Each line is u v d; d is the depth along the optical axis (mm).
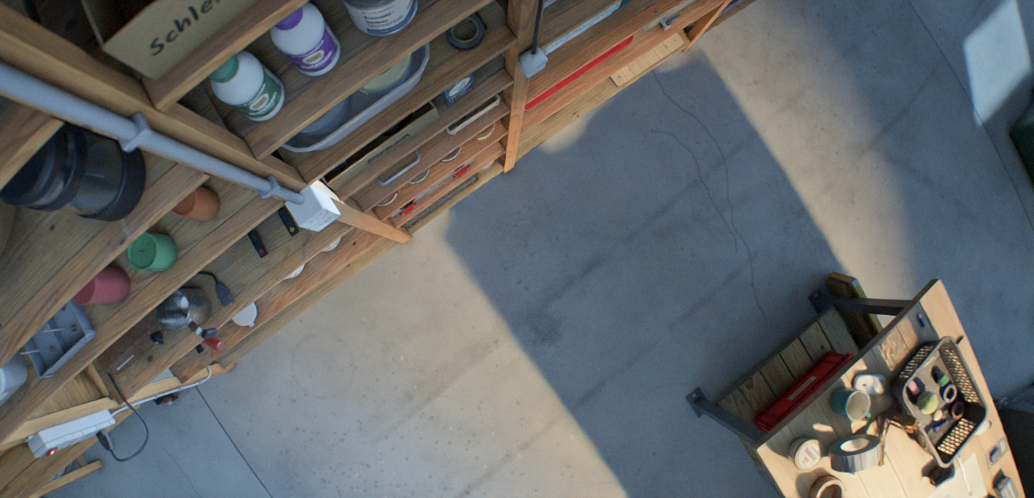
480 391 2293
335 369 2293
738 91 2354
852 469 1382
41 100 330
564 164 2335
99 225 664
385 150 1152
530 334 2304
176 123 526
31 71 322
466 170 1841
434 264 2315
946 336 1432
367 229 1611
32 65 318
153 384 1666
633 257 2320
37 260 662
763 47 2365
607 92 2232
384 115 963
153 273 949
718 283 2316
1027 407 2051
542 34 1101
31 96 318
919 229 2332
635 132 2343
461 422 2286
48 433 1092
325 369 2293
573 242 2321
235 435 2277
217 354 1830
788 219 2330
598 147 2339
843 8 2379
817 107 2354
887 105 2358
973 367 1527
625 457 2282
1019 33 2389
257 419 2281
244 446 2275
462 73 967
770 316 2311
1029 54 2384
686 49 2342
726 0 1845
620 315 2309
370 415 2286
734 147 2343
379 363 2296
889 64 2368
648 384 2297
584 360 2300
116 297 909
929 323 1534
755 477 2279
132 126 451
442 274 2313
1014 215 2339
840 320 2132
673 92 2352
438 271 2314
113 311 945
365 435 2282
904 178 2343
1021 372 2301
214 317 1454
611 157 2338
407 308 2306
